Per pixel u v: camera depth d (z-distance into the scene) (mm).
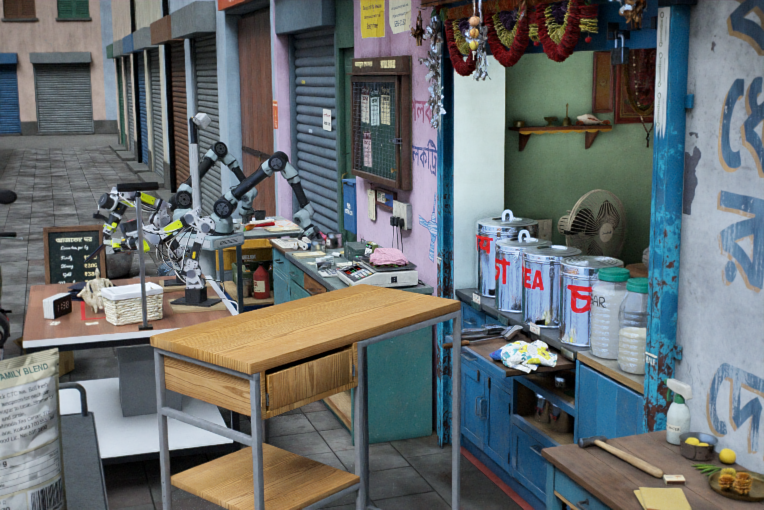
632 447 2873
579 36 3260
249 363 2907
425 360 4938
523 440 4200
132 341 4149
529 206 5118
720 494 2544
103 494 1212
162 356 3246
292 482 3294
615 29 3143
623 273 3505
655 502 2480
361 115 5724
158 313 4326
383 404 4903
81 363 6341
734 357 2785
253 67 9508
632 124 5238
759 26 2593
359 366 3275
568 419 4074
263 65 9072
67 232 7348
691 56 2879
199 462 4699
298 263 5574
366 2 5693
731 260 2767
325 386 3155
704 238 2879
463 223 4692
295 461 3473
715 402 2878
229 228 6213
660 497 2509
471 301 4530
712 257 2850
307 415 5340
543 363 3638
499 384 4383
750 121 2653
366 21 5717
